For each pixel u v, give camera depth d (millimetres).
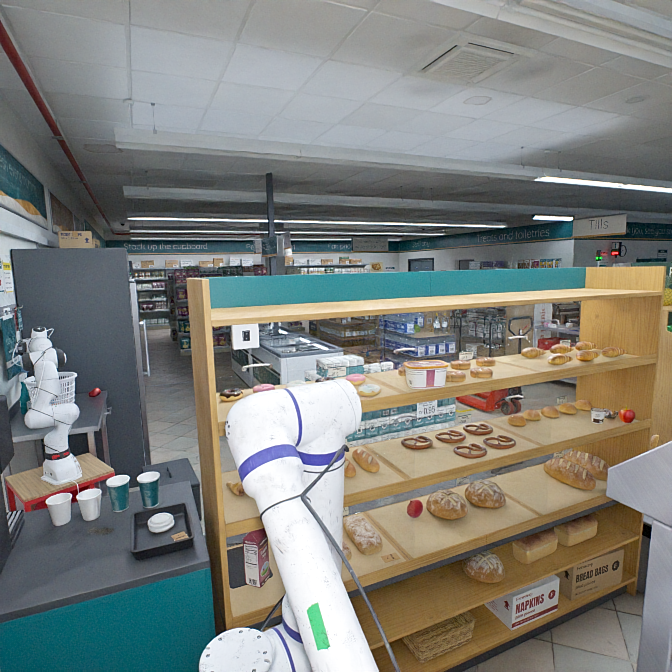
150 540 1503
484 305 1722
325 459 893
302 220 9478
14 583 1302
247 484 760
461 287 2188
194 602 1400
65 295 3429
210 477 1494
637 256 12068
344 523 1981
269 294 1802
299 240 16557
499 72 3093
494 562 2053
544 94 3580
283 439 797
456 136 4716
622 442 2415
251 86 3317
